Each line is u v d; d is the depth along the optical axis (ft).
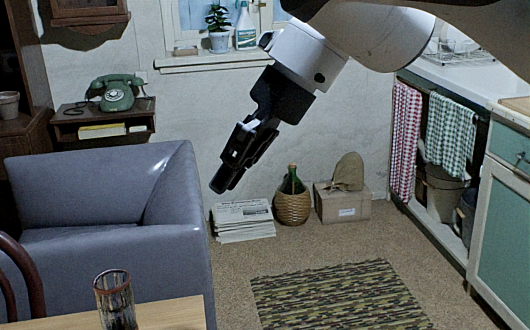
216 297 6.988
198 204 4.613
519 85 7.318
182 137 8.331
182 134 8.310
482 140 9.050
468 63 7.562
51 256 4.039
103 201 5.795
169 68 7.803
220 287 7.192
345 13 1.503
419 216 8.201
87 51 7.526
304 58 1.873
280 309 6.683
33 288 3.527
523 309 5.582
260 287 7.133
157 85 7.918
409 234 8.303
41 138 6.844
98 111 7.289
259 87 1.971
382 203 9.331
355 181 8.566
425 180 8.554
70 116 7.114
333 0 1.439
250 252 7.993
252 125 1.912
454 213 7.875
